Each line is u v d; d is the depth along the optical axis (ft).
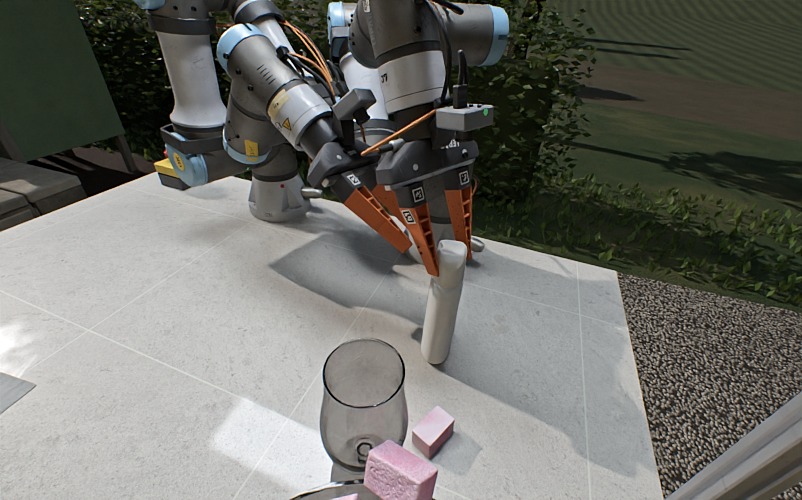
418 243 1.222
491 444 1.245
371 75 1.769
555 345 1.635
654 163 13.130
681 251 7.848
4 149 6.706
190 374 1.397
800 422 0.599
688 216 9.028
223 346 1.516
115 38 10.100
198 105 1.723
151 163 9.845
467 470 1.170
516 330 1.696
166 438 1.195
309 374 1.430
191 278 1.857
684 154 14.554
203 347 1.506
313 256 2.079
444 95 1.021
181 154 1.800
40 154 7.358
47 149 7.451
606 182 10.347
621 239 8.115
